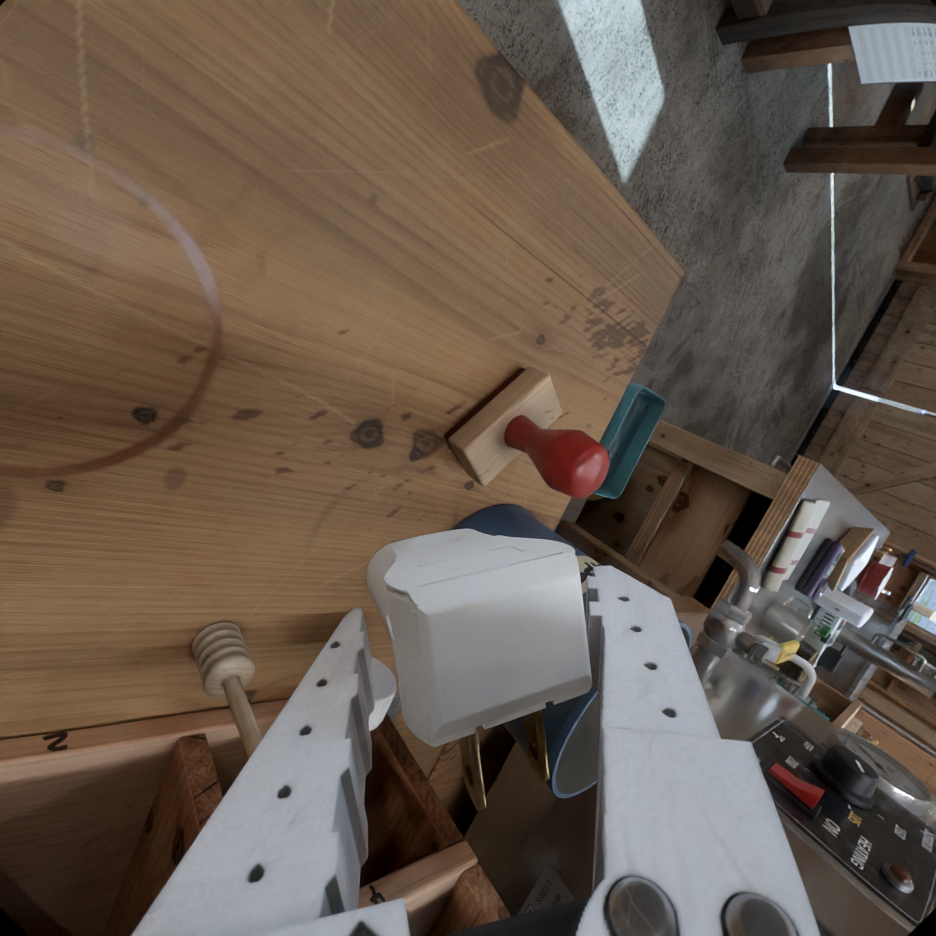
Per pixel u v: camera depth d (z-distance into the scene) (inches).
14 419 6.00
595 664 4.03
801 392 121.76
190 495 7.63
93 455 6.64
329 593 10.10
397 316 8.52
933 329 122.27
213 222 6.40
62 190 5.45
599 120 52.83
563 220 9.83
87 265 5.83
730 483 33.04
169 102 5.68
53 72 5.03
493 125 8.15
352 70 6.64
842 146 75.43
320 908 2.11
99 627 7.61
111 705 8.24
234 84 5.96
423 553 3.93
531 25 44.22
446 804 17.06
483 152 8.24
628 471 31.53
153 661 8.37
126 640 7.94
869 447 126.58
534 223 9.44
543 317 10.57
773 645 18.23
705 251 73.92
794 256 91.38
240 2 5.69
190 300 6.60
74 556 7.00
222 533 8.20
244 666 8.27
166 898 2.18
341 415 8.64
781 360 106.71
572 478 8.53
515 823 14.73
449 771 16.22
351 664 3.57
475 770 3.25
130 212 5.87
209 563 8.27
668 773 2.17
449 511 11.24
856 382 131.27
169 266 6.31
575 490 8.67
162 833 8.33
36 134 5.15
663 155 60.64
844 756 12.93
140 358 6.52
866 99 84.51
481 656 3.00
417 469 10.17
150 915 2.12
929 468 117.17
